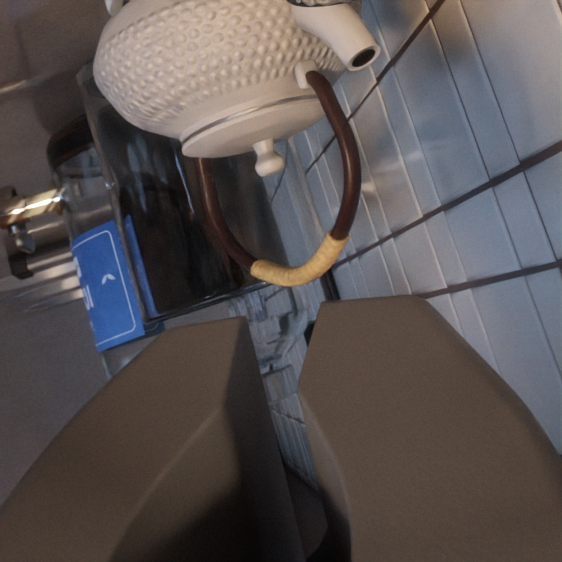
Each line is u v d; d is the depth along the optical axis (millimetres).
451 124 653
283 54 507
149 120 532
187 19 492
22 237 836
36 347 2525
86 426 131
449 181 688
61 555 109
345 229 509
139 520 114
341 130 500
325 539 1307
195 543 126
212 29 493
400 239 852
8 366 2503
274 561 150
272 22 500
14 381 2497
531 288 597
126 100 524
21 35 599
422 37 661
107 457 124
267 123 523
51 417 2491
